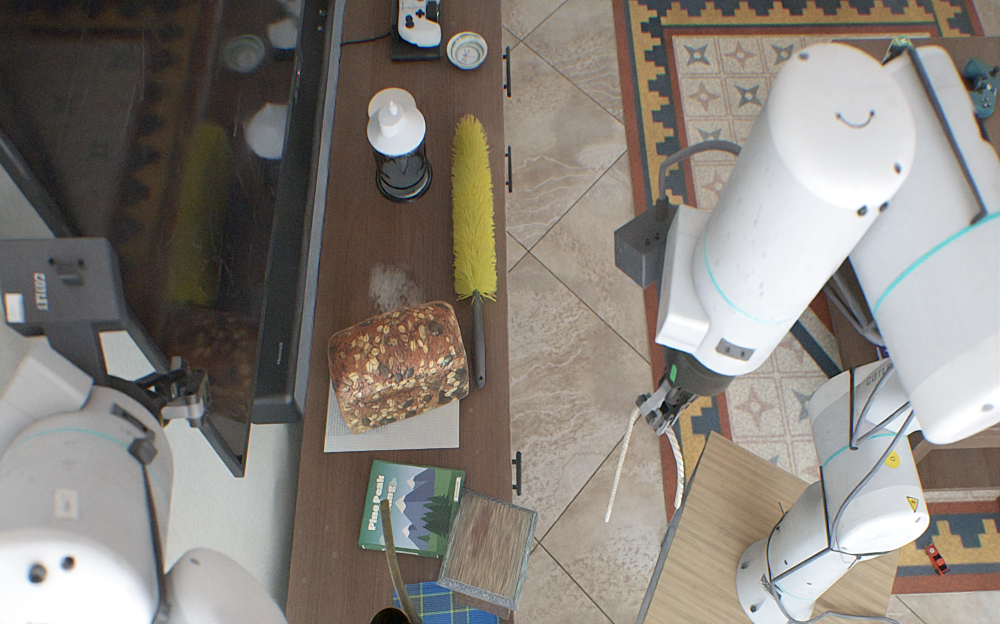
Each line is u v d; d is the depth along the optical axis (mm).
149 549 357
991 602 1766
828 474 901
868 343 1866
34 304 416
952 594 1771
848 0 2551
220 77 748
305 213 1075
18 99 437
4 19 427
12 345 544
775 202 405
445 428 1167
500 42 1497
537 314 2038
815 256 421
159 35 617
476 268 1210
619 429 1912
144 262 582
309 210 1081
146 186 588
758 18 2506
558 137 2286
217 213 733
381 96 1405
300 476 1131
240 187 798
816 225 399
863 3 2547
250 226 827
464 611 1057
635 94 2357
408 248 1297
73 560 309
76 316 425
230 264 765
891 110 389
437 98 1435
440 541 1083
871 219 403
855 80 390
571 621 1723
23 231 560
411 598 1062
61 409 399
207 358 701
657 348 2000
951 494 1863
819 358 2003
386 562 1084
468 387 1163
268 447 1119
